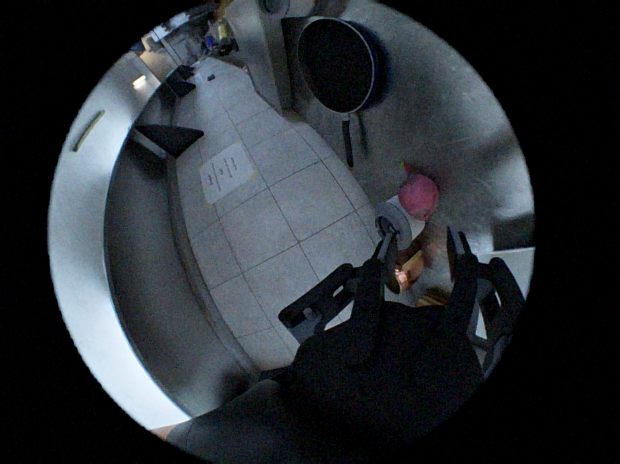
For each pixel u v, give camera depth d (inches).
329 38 2.89
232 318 15.56
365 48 2.31
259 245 16.30
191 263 15.73
